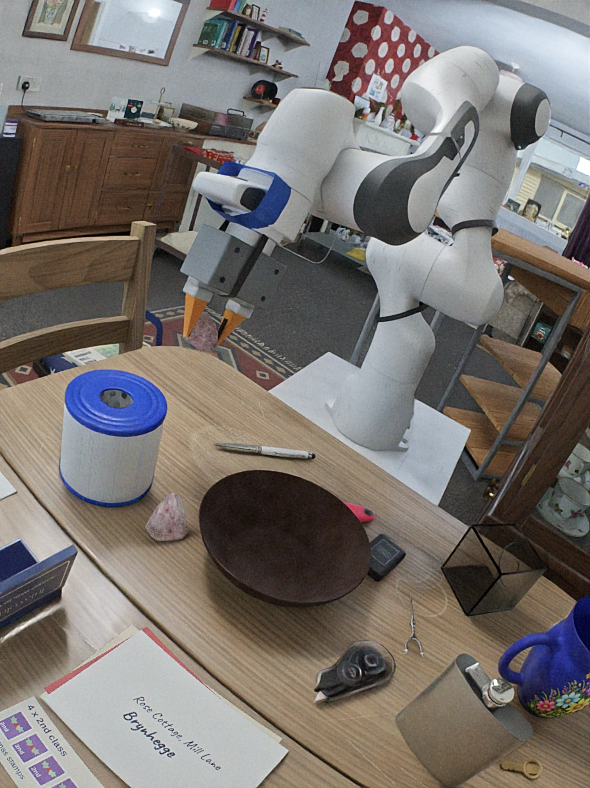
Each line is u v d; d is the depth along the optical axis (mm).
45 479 527
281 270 601
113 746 315
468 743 343
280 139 515
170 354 835
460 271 839
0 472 506
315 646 469
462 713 350
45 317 2247
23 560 421
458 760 351
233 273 543
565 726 441
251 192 494
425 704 385
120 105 2810
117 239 800
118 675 370
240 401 787
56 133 2295
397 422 997
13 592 331
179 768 319
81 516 506
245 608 483
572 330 3475
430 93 610
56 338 792
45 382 665
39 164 2331
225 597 487
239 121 3761
